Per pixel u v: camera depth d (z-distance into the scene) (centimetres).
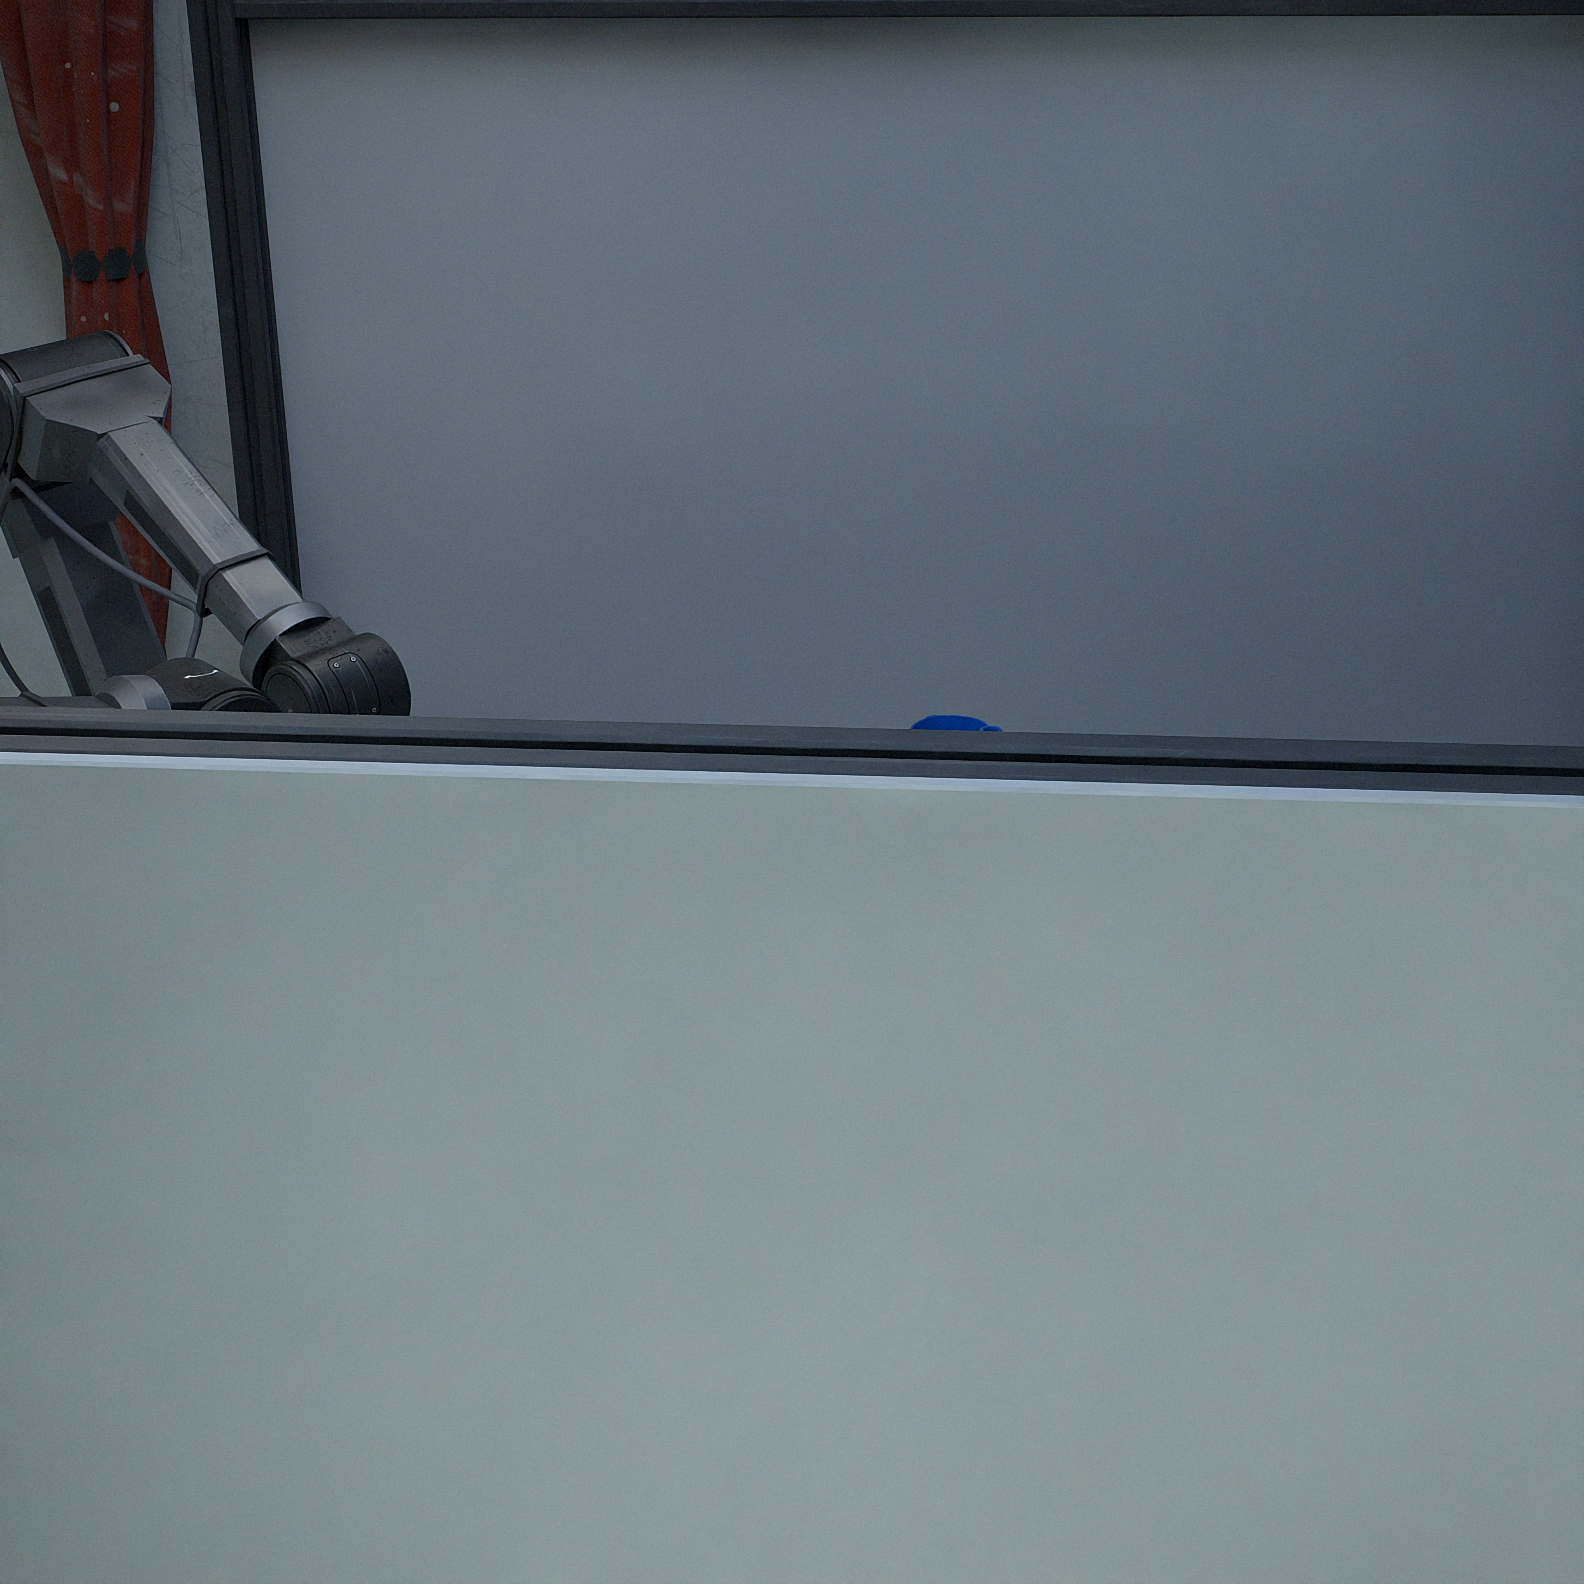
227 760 74.5
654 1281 78.7
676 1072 76.1
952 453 198.3
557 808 73.5
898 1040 75.0
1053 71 187.6
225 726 76.6
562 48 190.8
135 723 76.9
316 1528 83.3
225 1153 78.7
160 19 223.2
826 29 188.3
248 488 202.2
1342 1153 74.7
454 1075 76.9
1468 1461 77.9
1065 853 72.4
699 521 202.4
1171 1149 75.2
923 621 203.3
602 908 74.5
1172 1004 73.6
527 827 73.8
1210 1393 78.0
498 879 74.5
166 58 224.3
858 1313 78.3
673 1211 77.8
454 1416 81.2
